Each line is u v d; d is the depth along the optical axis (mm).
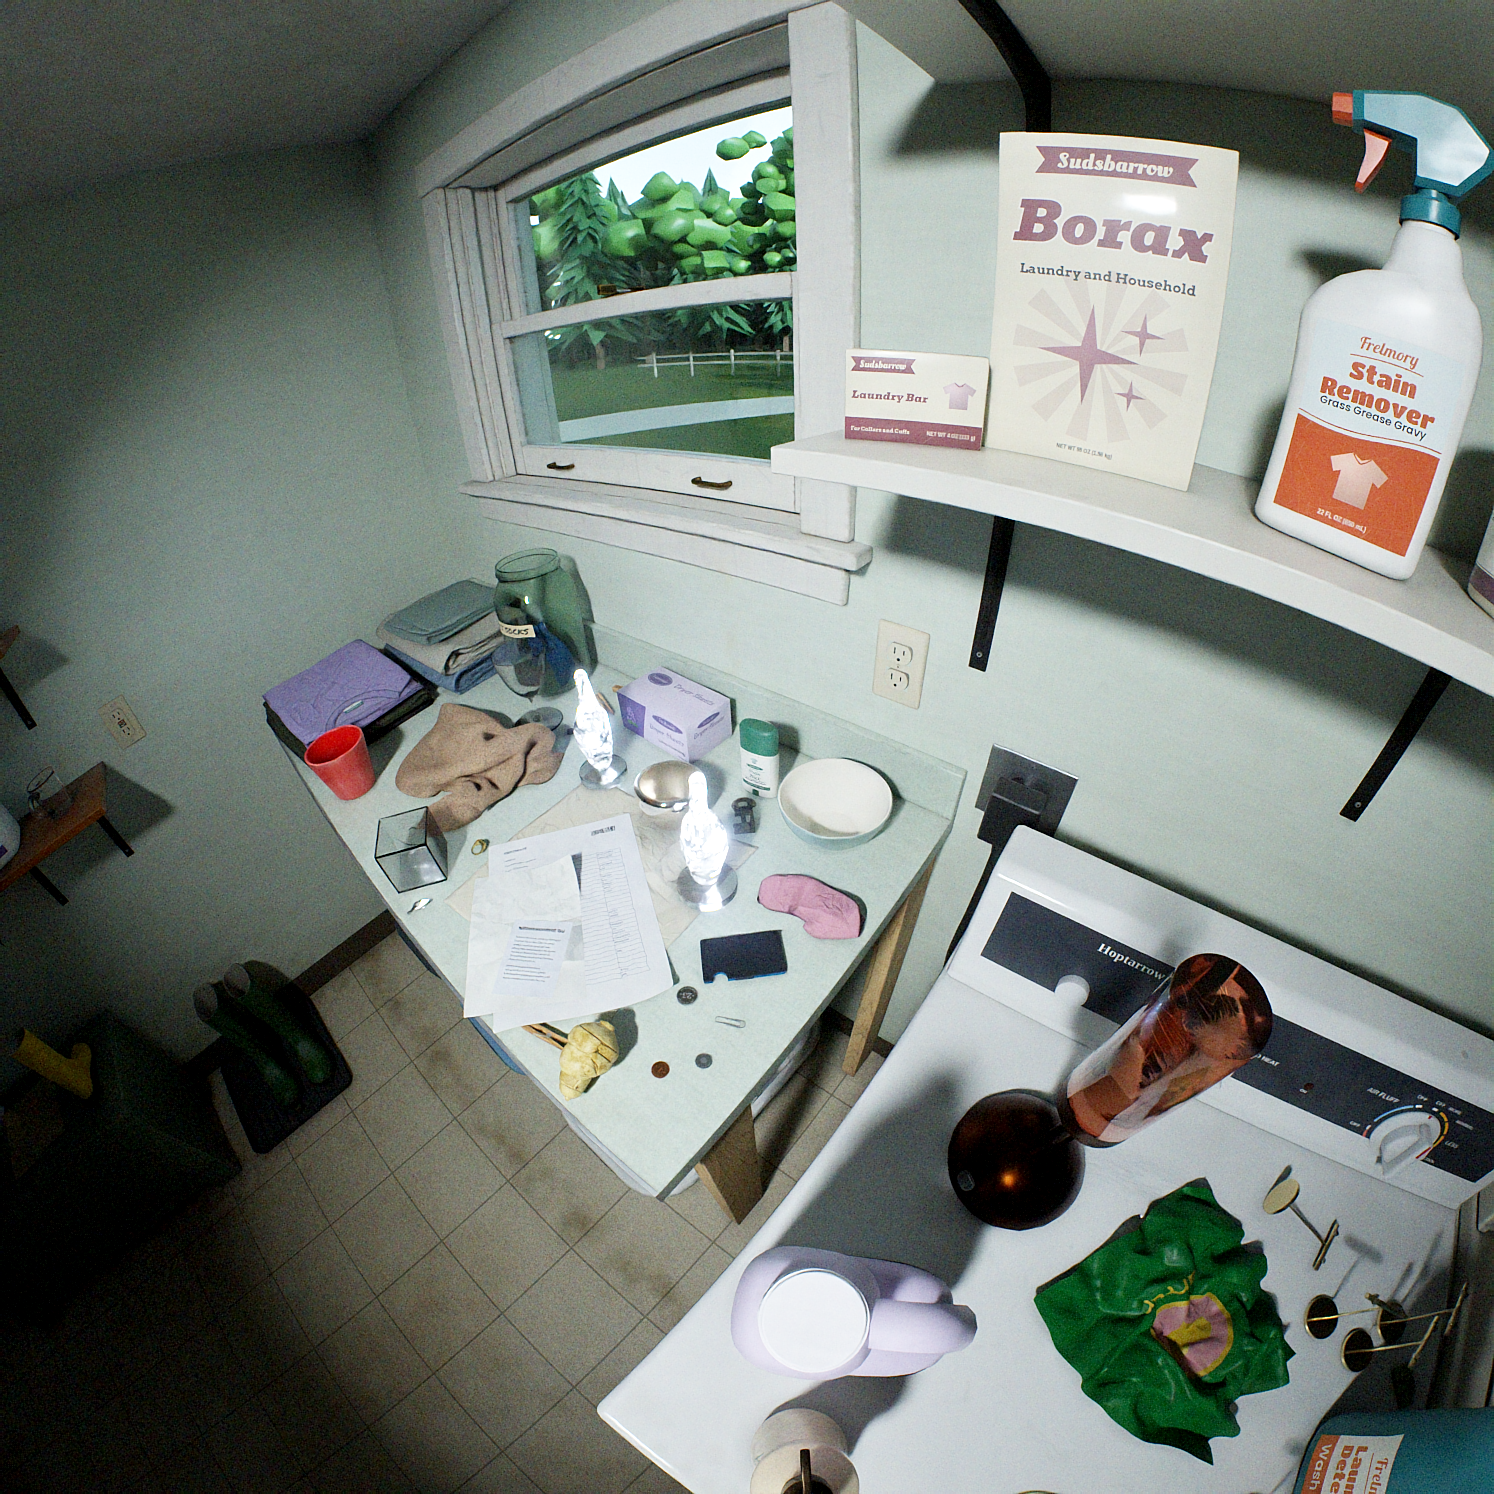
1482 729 298
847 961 634
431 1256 953
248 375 851
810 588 742
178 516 857
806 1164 1162
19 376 476
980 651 646
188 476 842
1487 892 328
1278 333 294
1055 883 509
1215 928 444
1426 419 153
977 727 708
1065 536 517
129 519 773
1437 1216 251
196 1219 882
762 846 777
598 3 392
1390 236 187
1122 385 288
